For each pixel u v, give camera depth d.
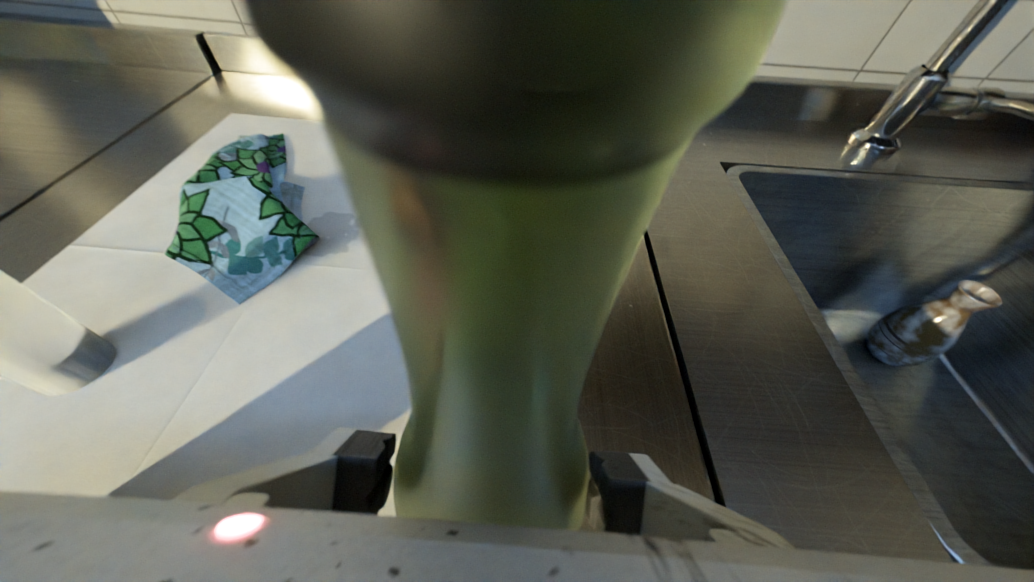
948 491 0.402
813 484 0.193
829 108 0.463
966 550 0.179
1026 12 0.406
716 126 0.449
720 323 0.257
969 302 0.415
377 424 0.200
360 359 0.224
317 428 0.197
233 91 0.439
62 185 0.312
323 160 0.357
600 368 0.229
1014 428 0.440
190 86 0.441
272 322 0.237
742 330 0.254
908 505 0.189
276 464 0.073
